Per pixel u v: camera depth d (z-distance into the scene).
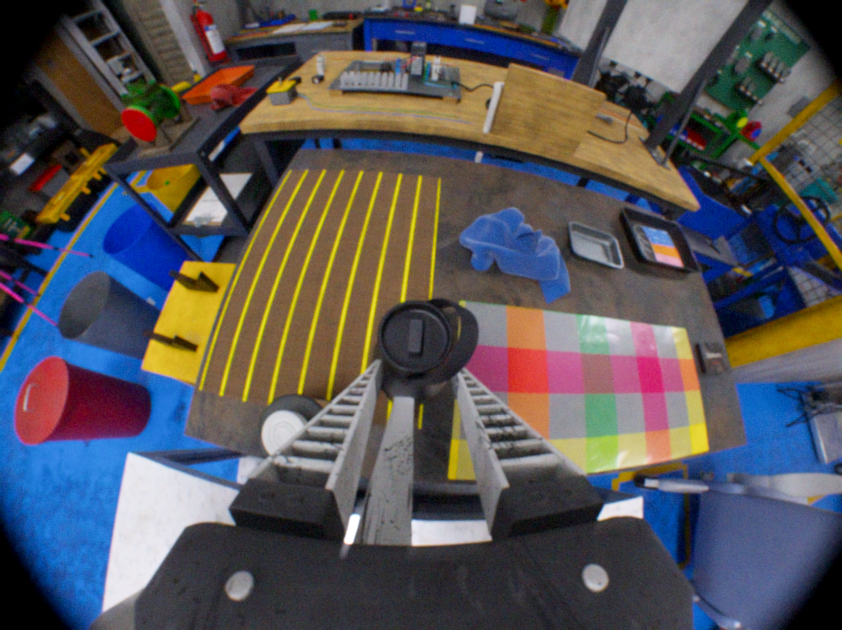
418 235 0.490
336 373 0.376
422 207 0.521
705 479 0.907
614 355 0.433
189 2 0.943
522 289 0.468
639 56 0.494
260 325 0.391
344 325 0.407
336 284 0.433
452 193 0.550
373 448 0.342
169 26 1.392
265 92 0.699
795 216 0.727
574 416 0.382
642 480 0.966
